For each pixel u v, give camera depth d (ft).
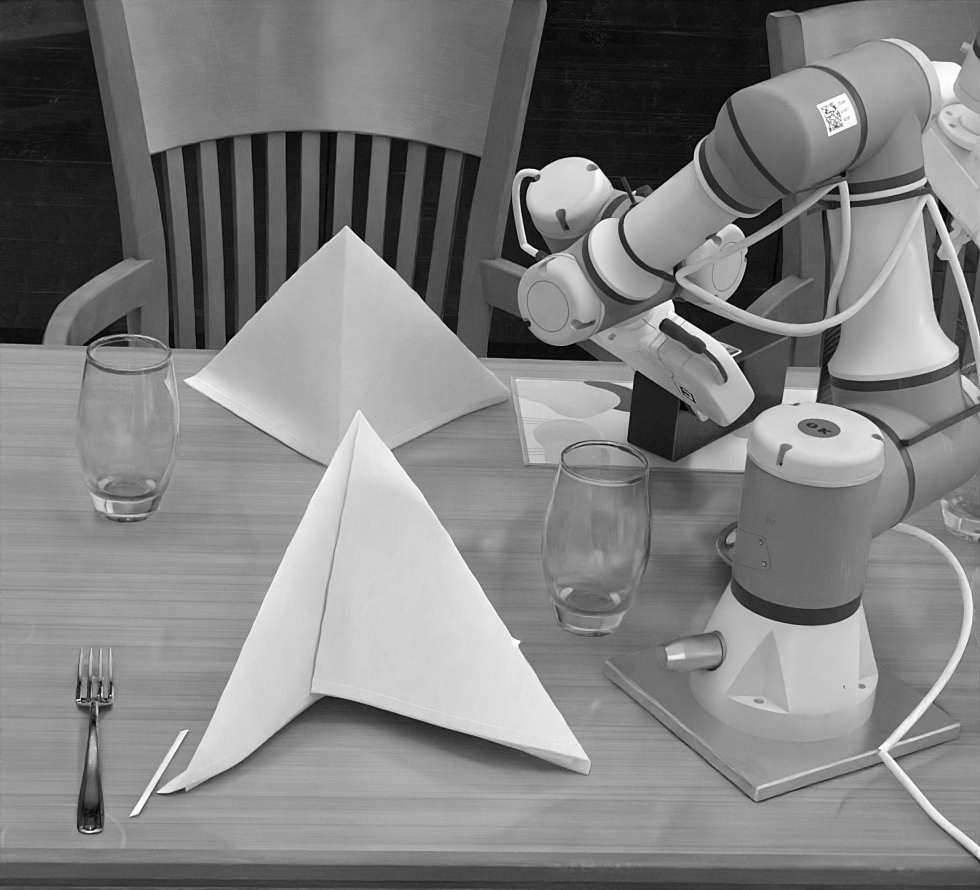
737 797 5.890
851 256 6.068
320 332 7.002
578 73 12.420
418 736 6.011
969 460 6.218
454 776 5.881
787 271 9.447
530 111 12.484
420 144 9.364
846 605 5.985
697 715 6.095
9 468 6.987
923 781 6.001
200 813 5.688
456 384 7.360
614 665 6.260
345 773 5.860
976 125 7.321
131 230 9.094
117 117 8.992
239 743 5.814
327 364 7.016
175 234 9.234
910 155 5.994
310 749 5.933
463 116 9.303
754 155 5.745
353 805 5.755
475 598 5.913
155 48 9.066
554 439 7.352
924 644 6.534
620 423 7.469
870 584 6.777
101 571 6.553
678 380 6.959
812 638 5.972
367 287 6.925
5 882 5.542
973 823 5.869
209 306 9.402
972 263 15.199
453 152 9.343
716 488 7.179
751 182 5.793
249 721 5.825
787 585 5.925
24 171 12.402
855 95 5.843
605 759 5.984
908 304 6.077
